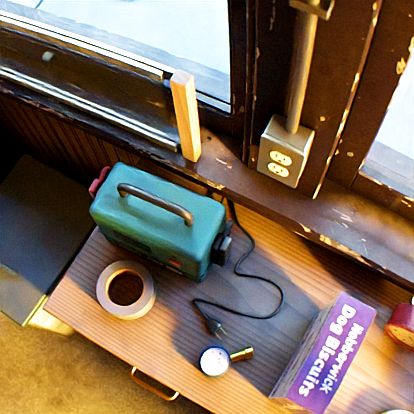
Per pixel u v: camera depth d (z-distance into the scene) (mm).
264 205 866
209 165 928
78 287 991
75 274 1004
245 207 906
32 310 1320
